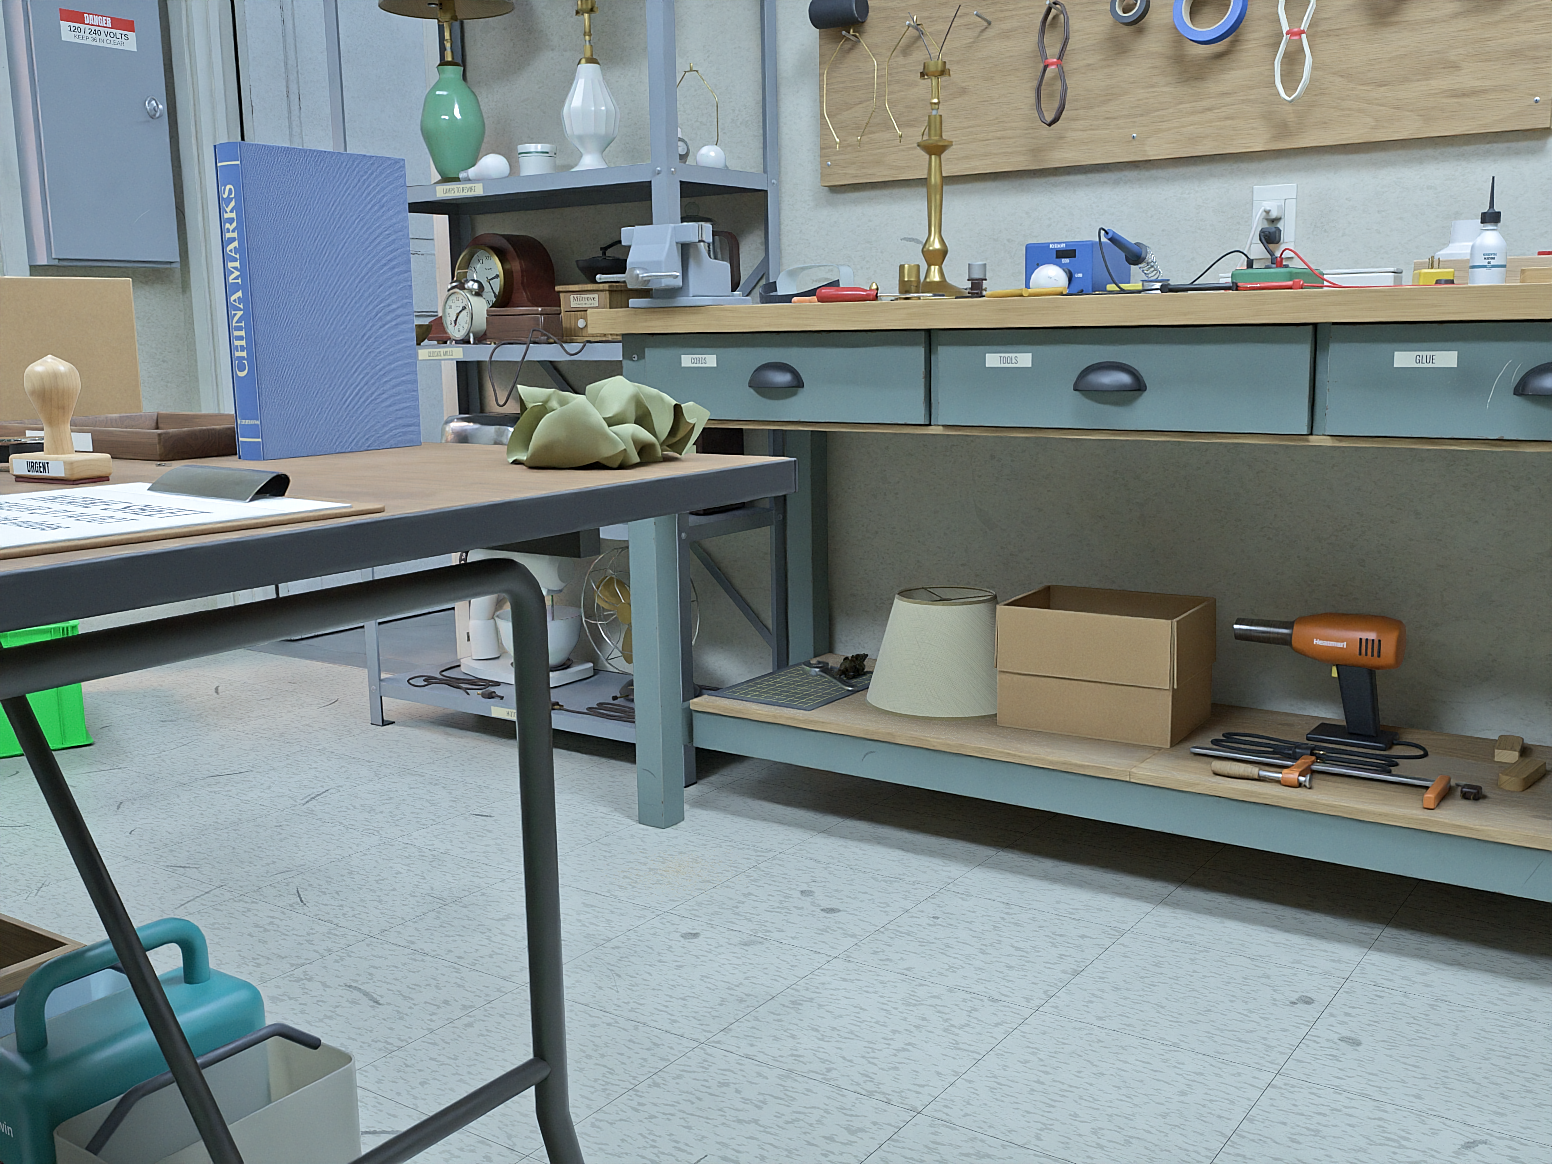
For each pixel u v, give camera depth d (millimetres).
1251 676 2576
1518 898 2261
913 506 2908
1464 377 1768
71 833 945
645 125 3139
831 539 3029
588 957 2109
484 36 3358
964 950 2110
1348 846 2042
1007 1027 1877
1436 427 1794
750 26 2955
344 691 3703
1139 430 2029
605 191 3209
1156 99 2490
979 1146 1607
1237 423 1929
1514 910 2216
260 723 3412
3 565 591
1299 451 2473
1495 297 1704
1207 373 1942
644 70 3119
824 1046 1836
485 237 3227
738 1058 1810
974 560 2849
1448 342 1772
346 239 1105
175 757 3149
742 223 3036
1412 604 2407
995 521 2812
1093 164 2571
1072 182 2626
